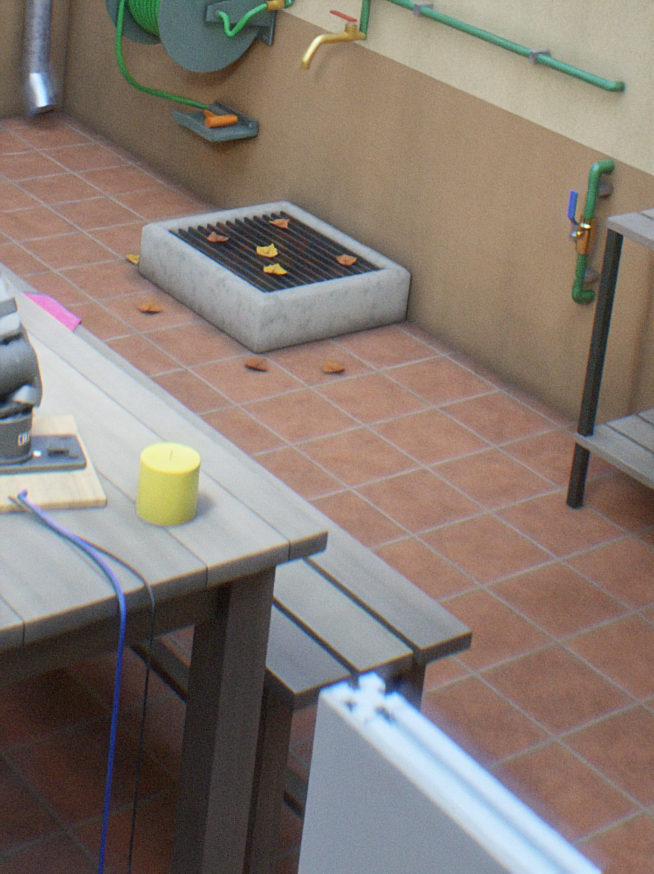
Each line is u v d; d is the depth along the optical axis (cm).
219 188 526.5
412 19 455.7
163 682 311.6
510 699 317.2
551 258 423.1
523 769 299.5
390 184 466.6
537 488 389.1
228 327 444.8
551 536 370.8
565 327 421.1
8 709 300.5
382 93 466.6
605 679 325.7
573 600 349.1
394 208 466.0
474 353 446.0
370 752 92.9
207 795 223.9
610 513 382.2
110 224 505.6
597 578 357.5
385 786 92.1
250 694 223.4
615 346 409.2
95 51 574.9
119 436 234.8
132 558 208.0
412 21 455.8
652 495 391.4
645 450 375.6
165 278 465.3
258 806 248.7
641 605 349.9
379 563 269.2
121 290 464.2
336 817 95.6
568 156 416.6
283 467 386.4
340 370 433.4
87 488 219.3
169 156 545.9
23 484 218.6
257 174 511.5
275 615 253.7
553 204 421.4
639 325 403.1
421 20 453.1
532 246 427.7
